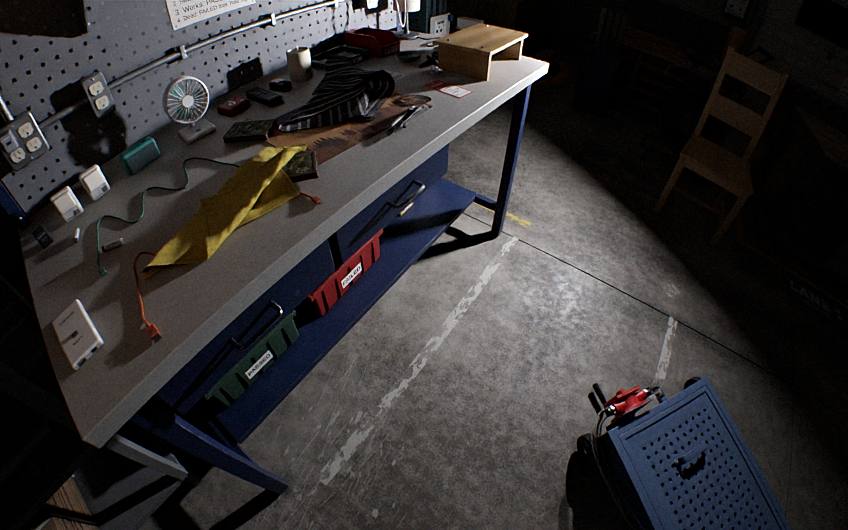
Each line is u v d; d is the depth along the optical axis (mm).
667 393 1294
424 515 1030
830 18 4237
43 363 727
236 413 1044
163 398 482
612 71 2602
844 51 2030
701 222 2038
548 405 1290
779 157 2014
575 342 1473
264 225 612
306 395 1302
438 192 1802
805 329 1457
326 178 704
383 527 999
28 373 697
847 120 2278
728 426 1003
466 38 1079
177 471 913
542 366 1402
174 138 848
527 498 1062
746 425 1154
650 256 1818
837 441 1013
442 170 979
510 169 1569
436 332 1506
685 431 1017
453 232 1902
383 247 1547
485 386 1347
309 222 618
